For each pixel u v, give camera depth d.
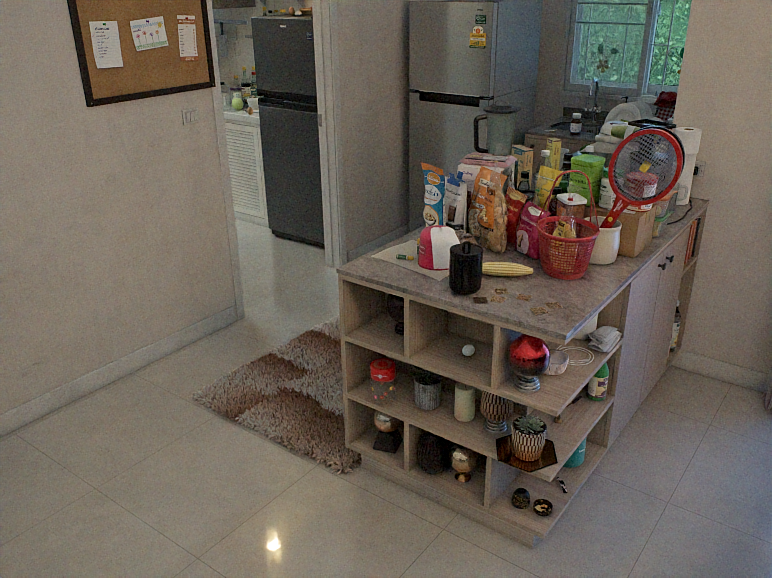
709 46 2.903
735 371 3.290
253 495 2.640
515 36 4.363
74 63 2.873
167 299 3.550
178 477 2.739
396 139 4.817
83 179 3.027
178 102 3.323
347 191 4.518
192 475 2.749
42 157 2.859
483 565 2.318
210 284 3.760
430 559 2.344
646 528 2.464
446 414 2.496
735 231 3.089
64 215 2.996
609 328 2.465
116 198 3.178
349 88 4.293
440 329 2.508
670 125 2.744
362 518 2.523
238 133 5.297
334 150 4.322
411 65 4.525
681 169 2.207
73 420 3.098
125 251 3.283
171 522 2.514
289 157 4.850
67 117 2.904
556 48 4.814
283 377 3.341
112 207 3.172
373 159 4.660
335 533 2.457
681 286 3.295
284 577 2.280
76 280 3.114
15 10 2.642
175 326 3.634
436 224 2.679
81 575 2.296
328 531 2.466
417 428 2.547
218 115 3.516
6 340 2.921
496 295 2.212
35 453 2.886
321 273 4.591
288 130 4.768
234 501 2.611
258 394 3.243
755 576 2.264
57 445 2.934
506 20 4.225
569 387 2.198
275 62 4.628
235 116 5.210
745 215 3.042
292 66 4.551
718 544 2.392
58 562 2.348
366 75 4.395
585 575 2.275
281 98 4.785
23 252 2.890
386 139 4.724
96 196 3.095
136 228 3.301
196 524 2.504
